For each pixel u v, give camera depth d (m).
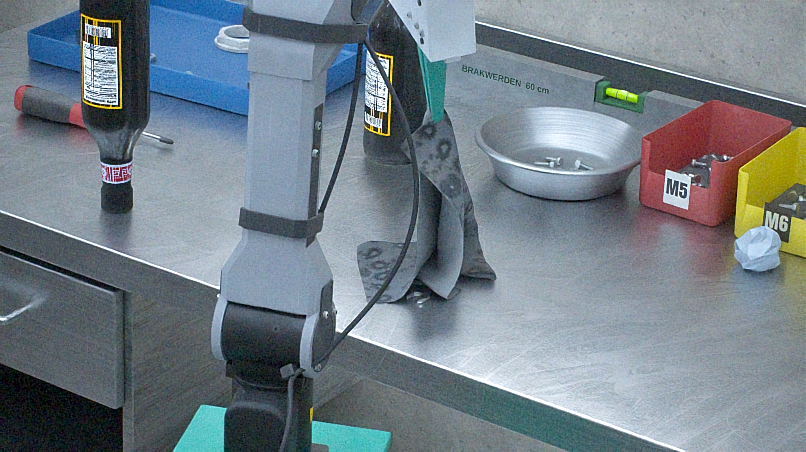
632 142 2.264
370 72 2.224
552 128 2.315
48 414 2.392
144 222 2.091
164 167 2.222
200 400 2.232
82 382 2.136
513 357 1.866
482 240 2.092
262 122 1.530
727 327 1.942
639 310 1.966
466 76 2.475
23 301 2.146
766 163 2.158
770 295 2.009
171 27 2.625
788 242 2.093
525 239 2.100
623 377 1.842
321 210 1.589
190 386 2.209
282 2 1.514
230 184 2.189
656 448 1.742
